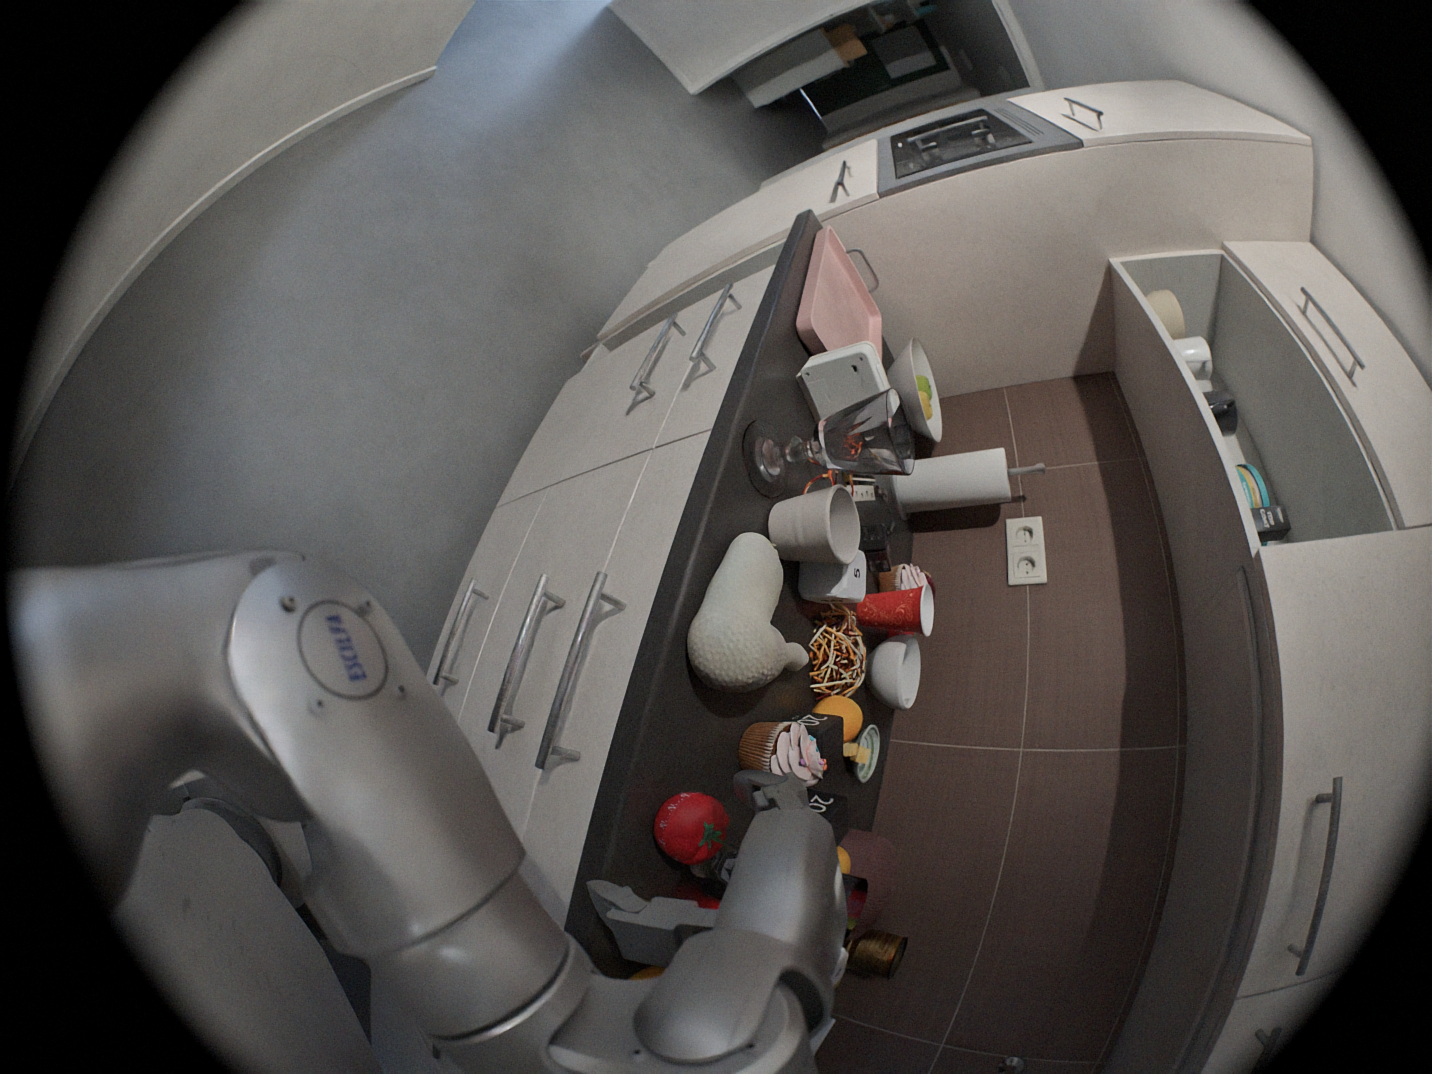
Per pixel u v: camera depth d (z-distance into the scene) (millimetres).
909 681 705
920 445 1058
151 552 300
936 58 2767
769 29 1326
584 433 767
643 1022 66
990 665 718
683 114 1725
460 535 940
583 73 1149
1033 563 759
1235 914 129
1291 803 131
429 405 873
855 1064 400
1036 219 569
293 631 62
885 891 515
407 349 811
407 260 772
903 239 721
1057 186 489
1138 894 345
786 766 369
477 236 931
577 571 530
